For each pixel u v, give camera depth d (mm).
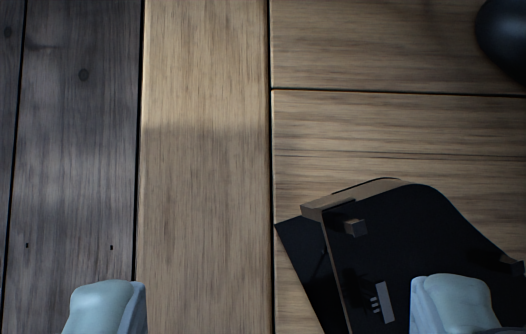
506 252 673
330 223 584
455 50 725
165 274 660
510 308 616
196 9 730
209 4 732
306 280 660
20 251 1493
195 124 698
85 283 1479
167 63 714
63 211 1517
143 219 673
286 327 651
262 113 703
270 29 727
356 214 586
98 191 1530
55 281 1479
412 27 730
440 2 738
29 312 1462
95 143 1557
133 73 1600
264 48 721
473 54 724
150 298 654
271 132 700
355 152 695
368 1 737
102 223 1512
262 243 670
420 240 597
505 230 678
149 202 677
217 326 649
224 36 723
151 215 674
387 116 705
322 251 666
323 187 685
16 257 1490
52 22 1628
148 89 707
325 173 689
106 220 1514
